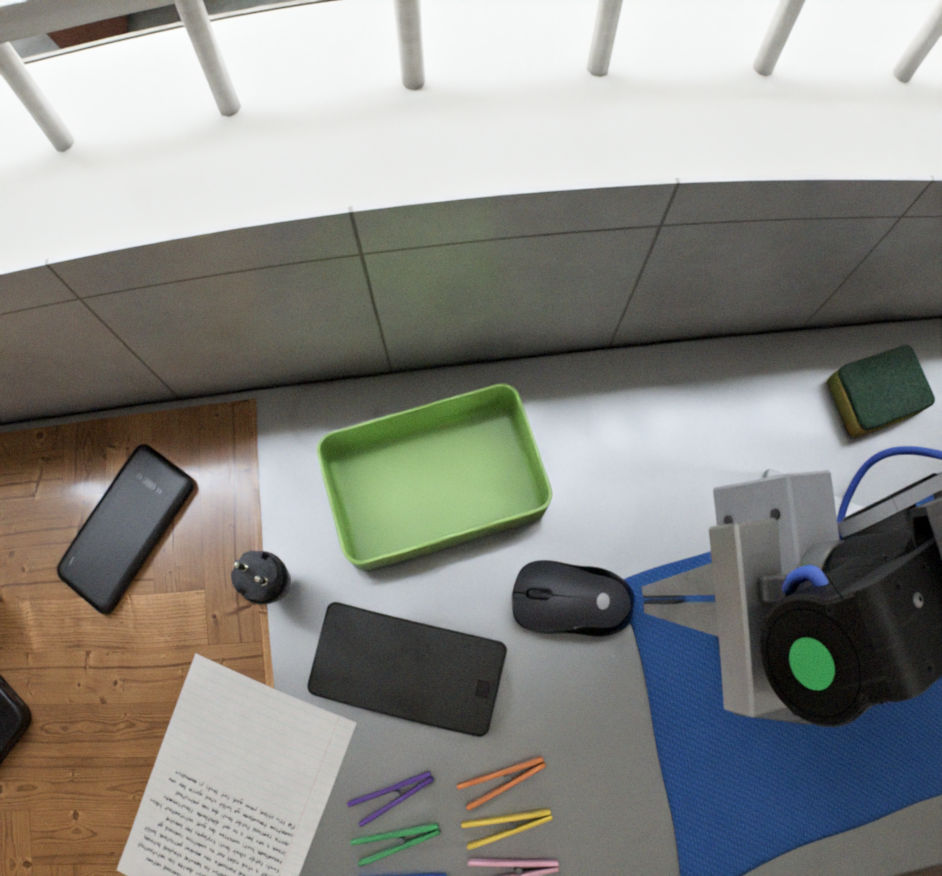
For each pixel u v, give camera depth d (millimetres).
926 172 441
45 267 419
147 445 627
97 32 1873
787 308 633
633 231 483
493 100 451
